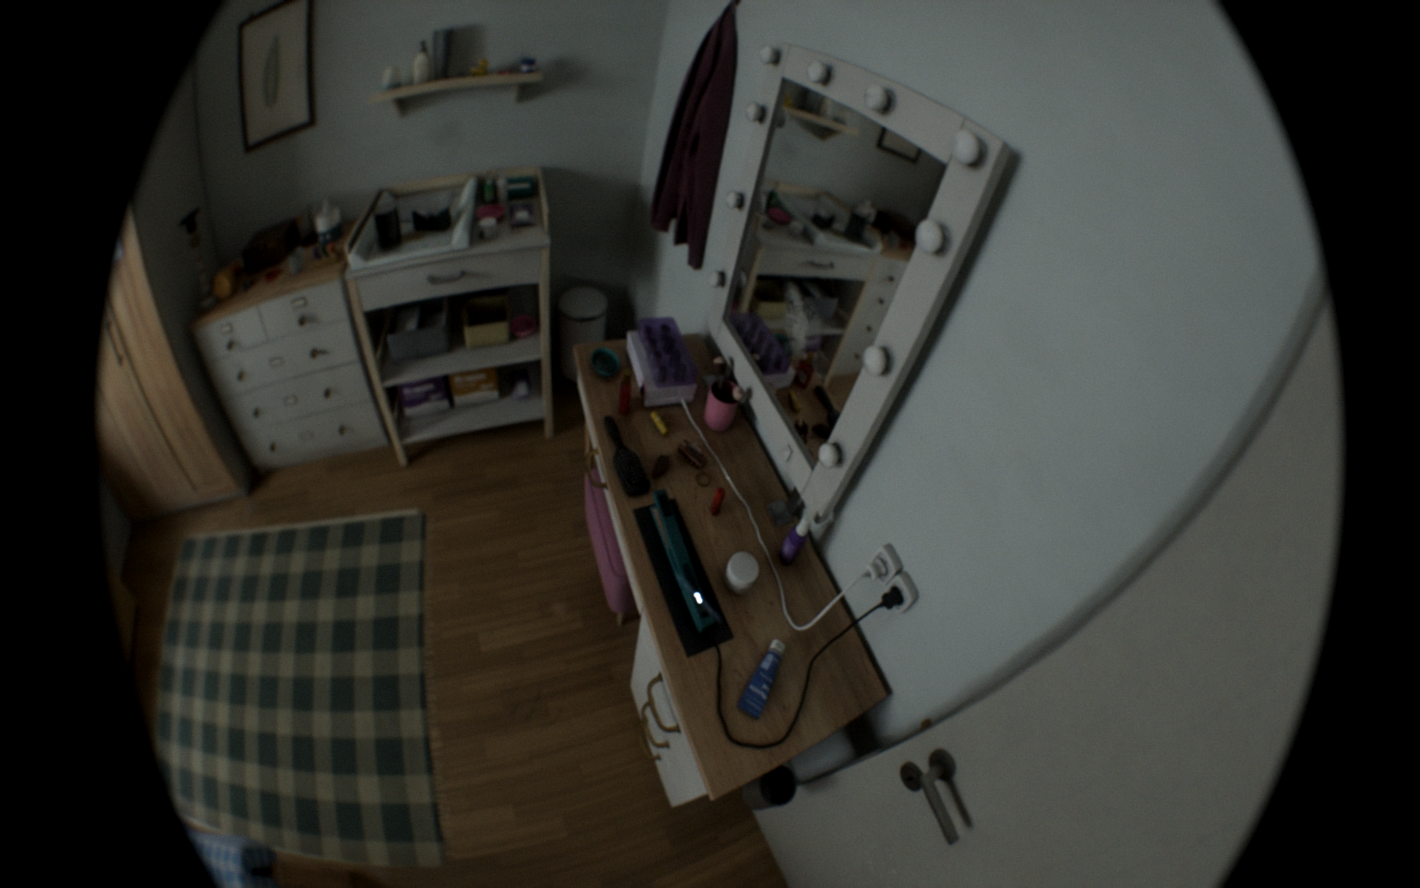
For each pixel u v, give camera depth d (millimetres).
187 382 766
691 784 835
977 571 653
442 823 933
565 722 1292
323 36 760
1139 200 316
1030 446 544
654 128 1714
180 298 664
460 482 1737
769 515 1091
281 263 1066
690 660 819
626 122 1731
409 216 1287
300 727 871
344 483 1523
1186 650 215
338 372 1339
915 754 578
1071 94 355
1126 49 249
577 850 1035
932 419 717
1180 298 294
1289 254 121
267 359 1084
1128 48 245
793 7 805
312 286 1072
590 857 1032
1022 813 386
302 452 1423
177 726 466
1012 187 491
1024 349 532
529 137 1578
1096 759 299
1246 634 149
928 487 743
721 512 1061
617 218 2050
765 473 1174
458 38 1130
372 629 1223
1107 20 253
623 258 2220
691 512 1040
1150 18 191
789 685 829
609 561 1256
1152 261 321
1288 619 102
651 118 1734
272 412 1216
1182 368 307
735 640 867
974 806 465
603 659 1471
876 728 922
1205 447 284
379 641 1209
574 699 1351
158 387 634
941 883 512
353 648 1147
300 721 883
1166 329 321
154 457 712
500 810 1038
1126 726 270
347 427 1509
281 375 1165
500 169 1582
